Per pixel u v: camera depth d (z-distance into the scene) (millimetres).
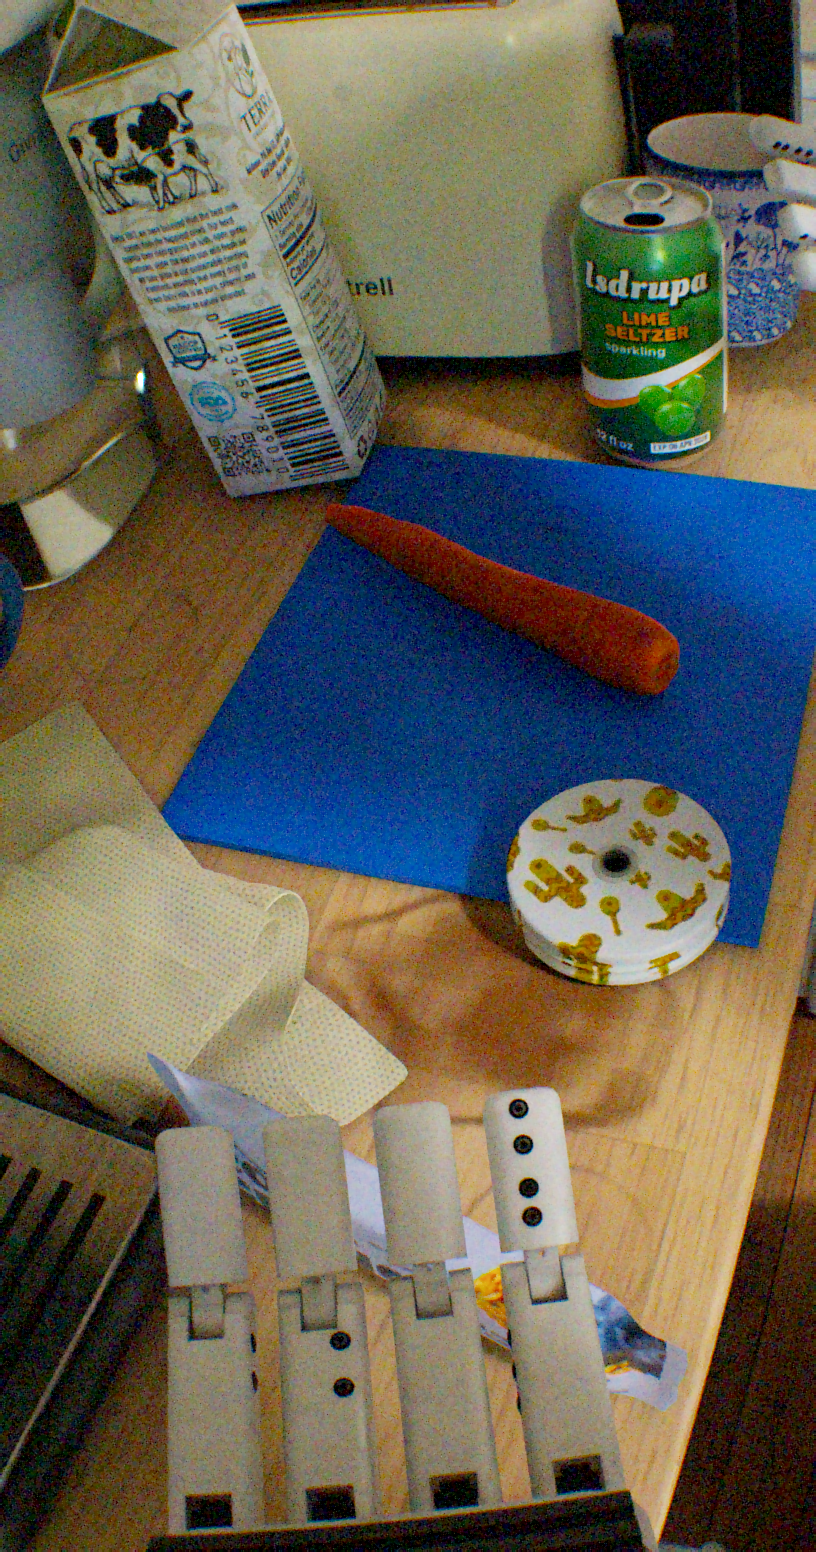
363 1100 392
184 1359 213
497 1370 332
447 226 581
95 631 559
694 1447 1101
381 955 428
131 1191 352
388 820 460
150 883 436
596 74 537
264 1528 179
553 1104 232
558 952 403
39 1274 338
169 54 443
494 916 432
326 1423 202
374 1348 341
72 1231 346
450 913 436
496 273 595
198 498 614
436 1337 213
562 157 550
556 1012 404
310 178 578
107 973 424
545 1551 164
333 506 554
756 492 553
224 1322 219
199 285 516
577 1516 171
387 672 509
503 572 503
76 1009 416
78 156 480
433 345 633
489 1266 299
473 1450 197
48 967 428
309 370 546
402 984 420
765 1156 1289
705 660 490
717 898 399
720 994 400
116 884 442
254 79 486
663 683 468
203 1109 338
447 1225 225
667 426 553
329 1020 411
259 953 428
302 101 549
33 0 453
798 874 425
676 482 565
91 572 588
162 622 556
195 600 563
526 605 490
